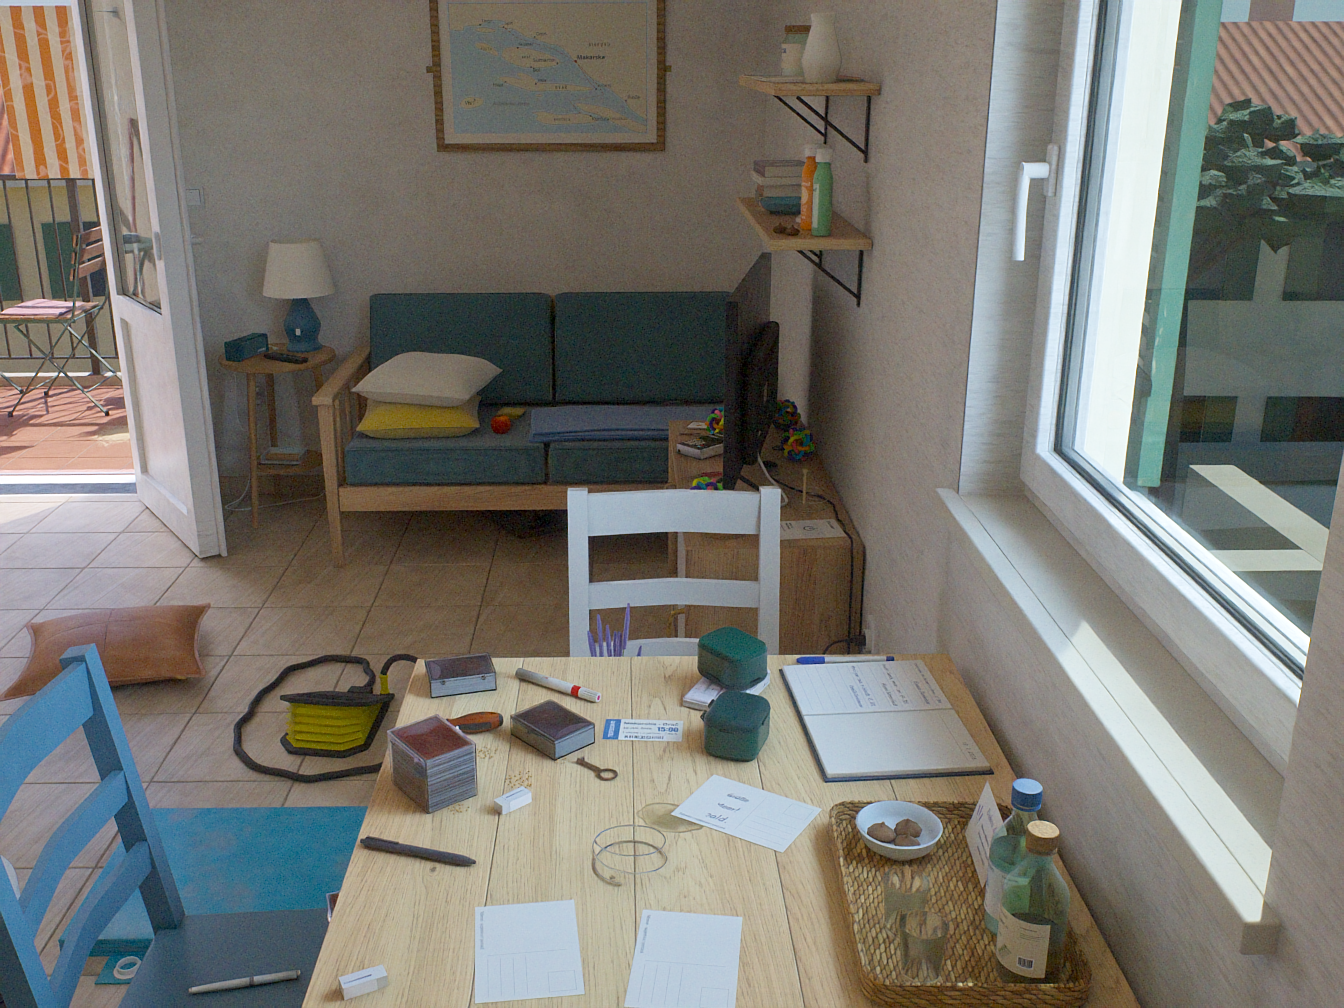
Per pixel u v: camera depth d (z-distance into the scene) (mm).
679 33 4475
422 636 3777
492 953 1313
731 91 4539
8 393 6472
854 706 1781
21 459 5426
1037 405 1844
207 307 4755
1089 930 1345
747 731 1646
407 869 1449
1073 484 1713
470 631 3808
